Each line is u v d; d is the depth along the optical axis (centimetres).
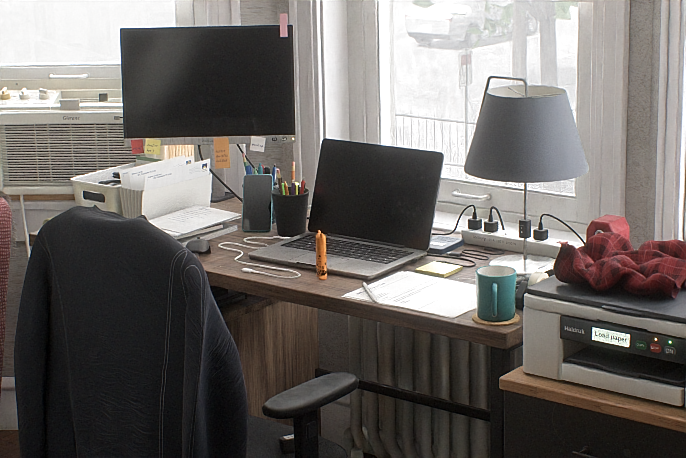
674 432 267.1
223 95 387.6
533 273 310.2
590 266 281.2
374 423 401.0
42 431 310.5
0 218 389.8
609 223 330.9
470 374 385.6
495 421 304.6
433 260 347.6
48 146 428.8
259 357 385.3
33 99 432.0
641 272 278.3
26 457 311.1
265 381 388.5
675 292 275.3
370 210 359.8
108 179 396.9
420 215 351.8
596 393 277.4
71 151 428.9
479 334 300.0
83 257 288.9
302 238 364.1
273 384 391.2
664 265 278.2
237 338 377.5
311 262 343.3
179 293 280.4
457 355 378.7
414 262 344.1
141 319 285.3
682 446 266.7
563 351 282.3
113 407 293.2
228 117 388.2
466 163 331.7
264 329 385.3
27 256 442.1
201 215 377.2
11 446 441.6
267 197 377.6
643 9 351.3
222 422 282.4
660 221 351.2
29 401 308.3
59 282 299.7
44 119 425.4
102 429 295.4
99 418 295.4
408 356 389.0
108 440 295.2
